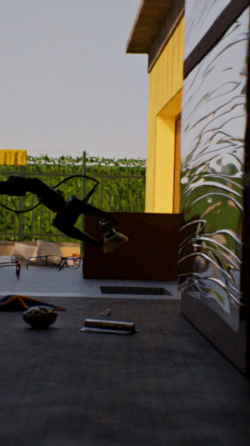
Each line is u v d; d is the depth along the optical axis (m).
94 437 0.831
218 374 1.163
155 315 1.776
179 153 9.939
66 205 1.581
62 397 0.998
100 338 1.446
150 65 10.909
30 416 0.906
